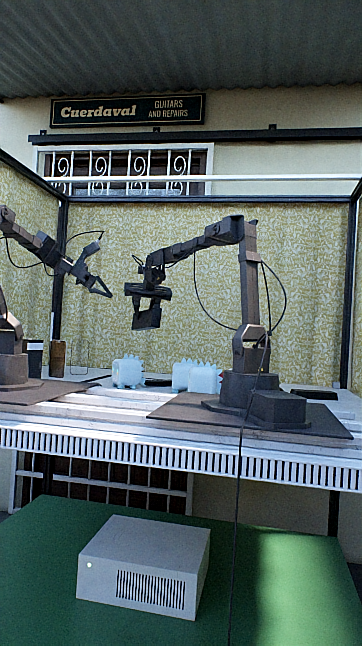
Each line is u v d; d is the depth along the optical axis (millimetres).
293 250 2048
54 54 1999
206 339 2119
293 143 2251
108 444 830
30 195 1972
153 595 1318
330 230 2015
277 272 2058
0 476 2491
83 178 1975
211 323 2116
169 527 1593
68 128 2480
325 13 1607
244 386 920
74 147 2401
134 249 2199
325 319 2004
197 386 1334
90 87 2346
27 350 1441
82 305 2251
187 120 2335
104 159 2377
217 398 1045
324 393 1535
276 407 790
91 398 1032
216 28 1725
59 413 896
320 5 1547
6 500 2480
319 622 1321
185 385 1469
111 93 2429
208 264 2121
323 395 1535
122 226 2224
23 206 1927
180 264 2153
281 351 2055
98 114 2428
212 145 2260
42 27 1779
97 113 2429
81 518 1933
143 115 2380
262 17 1643
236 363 957
